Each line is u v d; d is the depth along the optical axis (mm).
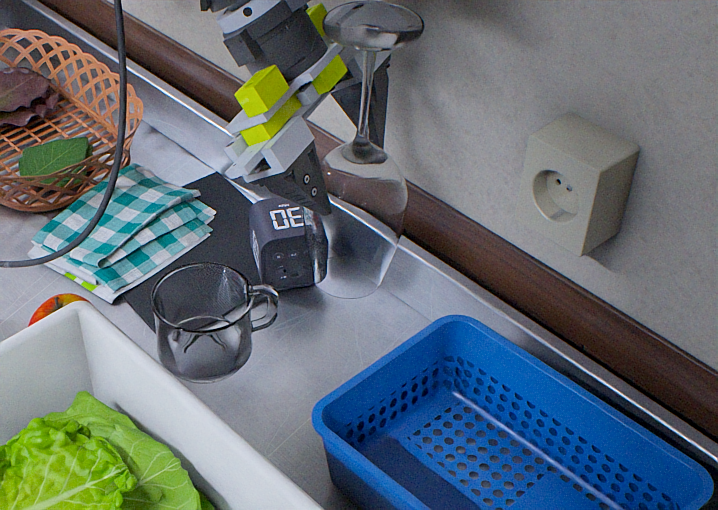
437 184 912
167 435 812
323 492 851
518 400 843
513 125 806
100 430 811
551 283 850
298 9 770
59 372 863
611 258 789
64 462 784
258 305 1003
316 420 803
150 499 769
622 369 830
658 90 685
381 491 780
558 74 747
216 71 1104
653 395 823
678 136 689
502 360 839
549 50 743
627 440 770
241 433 901
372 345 951
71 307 836
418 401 886
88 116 1250
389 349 946
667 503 764
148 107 1203
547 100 767
